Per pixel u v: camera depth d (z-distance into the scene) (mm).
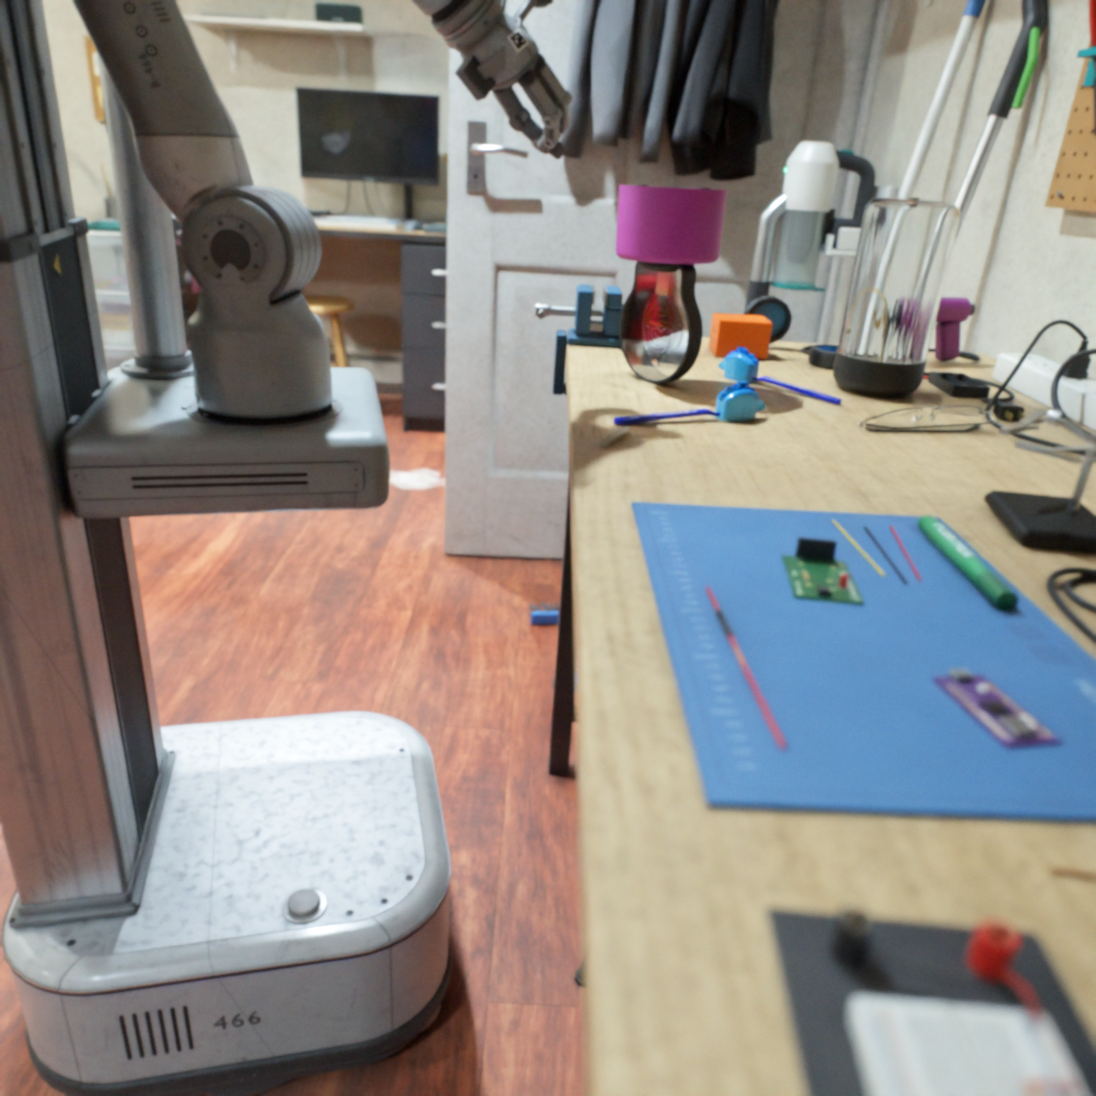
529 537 2347
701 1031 257
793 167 1719
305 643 1917
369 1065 1045
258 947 904
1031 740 393
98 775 867
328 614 2040
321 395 852
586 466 724
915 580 547
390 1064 1048
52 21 3367
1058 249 1154
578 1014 1122
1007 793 361
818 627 483
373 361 3826
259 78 3436
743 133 1866
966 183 1286
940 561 576
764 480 716
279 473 807
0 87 678
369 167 3392
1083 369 992
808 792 354
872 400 991
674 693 421
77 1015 876
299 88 3284
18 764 843
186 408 859
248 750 1190
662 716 402
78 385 834
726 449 789
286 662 1843
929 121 1441
